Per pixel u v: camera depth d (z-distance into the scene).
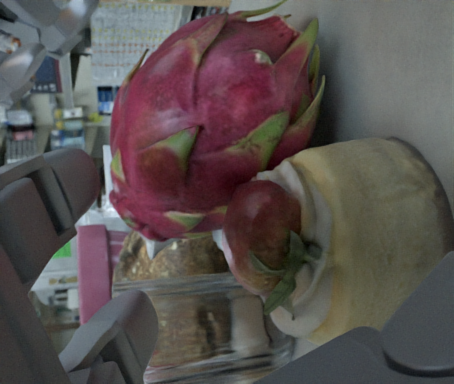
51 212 0.152
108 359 0.166
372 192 0.164
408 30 0.182
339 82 0.233
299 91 0.215
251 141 0.199
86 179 0.166
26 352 0.070
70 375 0.142
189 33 0.214
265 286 0.174
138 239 0.440
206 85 0.199
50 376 0.077
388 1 0.193
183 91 0.198
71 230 0.154
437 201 0.166
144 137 0.205
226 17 0.205
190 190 0.204
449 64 0.163
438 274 0.078
